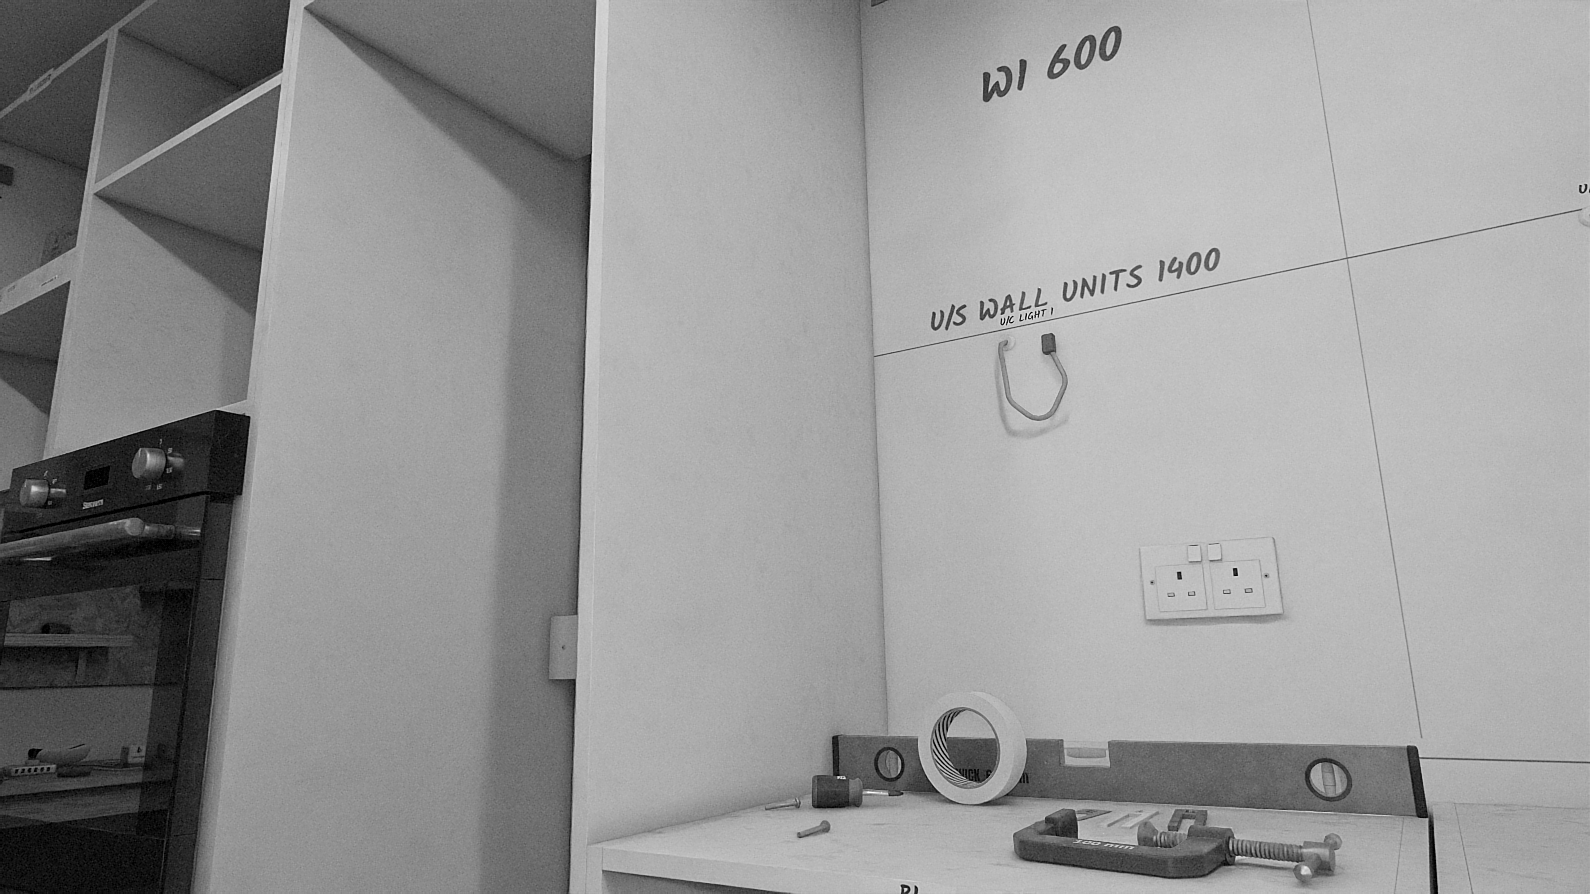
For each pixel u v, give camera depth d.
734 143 1.155
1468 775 0.948
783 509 1.138
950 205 1.376
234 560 1.186
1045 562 1.212
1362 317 1.068
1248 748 0.934
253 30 1.708
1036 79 1.337
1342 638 1.025
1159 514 1.148
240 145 1.491
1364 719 1.002
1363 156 1.097
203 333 1.753
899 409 1.362
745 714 1.022
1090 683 1.157
